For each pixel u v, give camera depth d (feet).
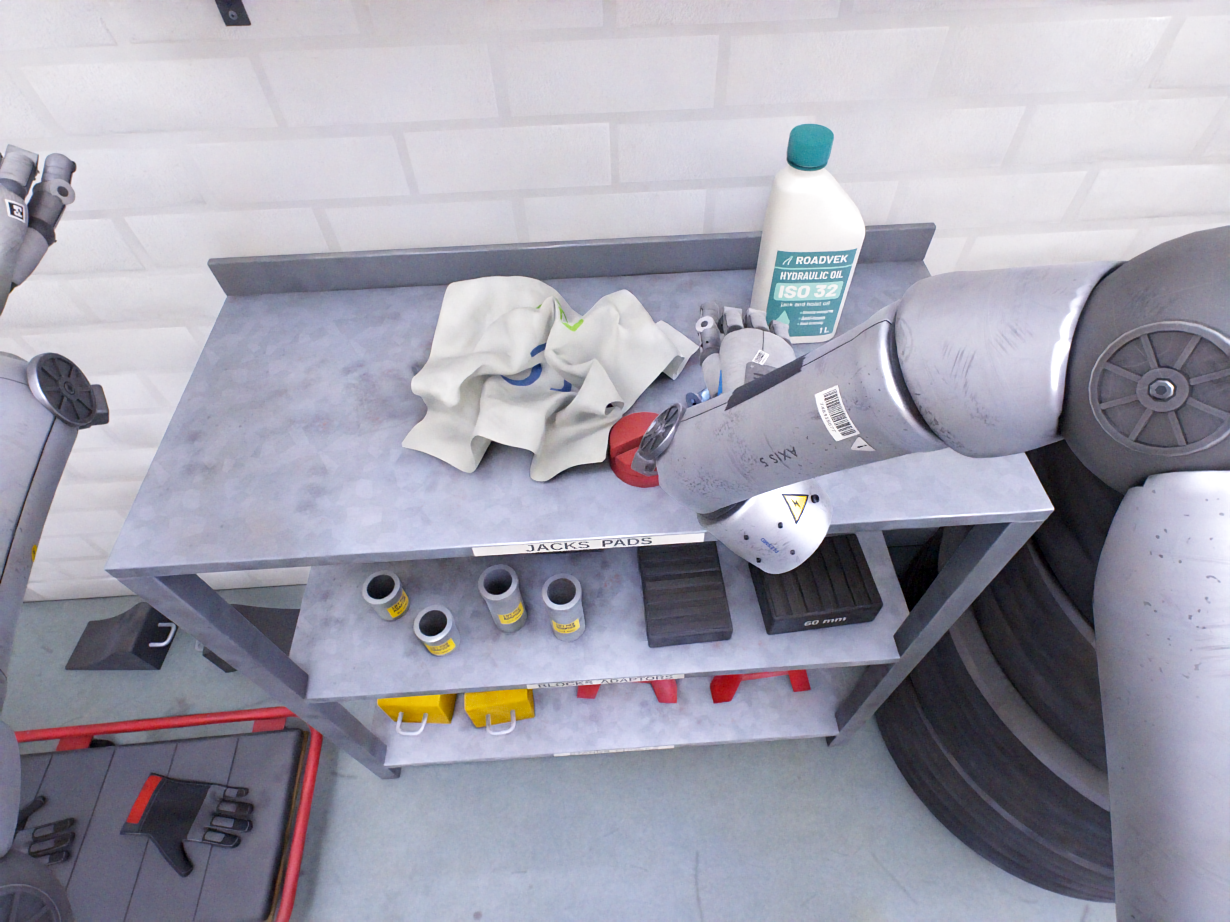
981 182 2.795
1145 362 0.674
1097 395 0.710
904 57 2.385
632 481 2.199
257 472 2.275
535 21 2.222
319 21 2.182
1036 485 2.204
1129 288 0.706
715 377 1.960
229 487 2.240
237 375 2.552
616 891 3.903
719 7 2.223
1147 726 0.744
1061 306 0.770
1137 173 2.808
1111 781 0.828
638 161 2.627
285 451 2.328
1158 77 2.500
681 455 1.394
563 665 3.136
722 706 4.205
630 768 4.301
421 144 2.519
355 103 2.388
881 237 2.809
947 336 0.869
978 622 3.342
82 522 4.290
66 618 4.969
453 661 3.154
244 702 4.583
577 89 2.400
